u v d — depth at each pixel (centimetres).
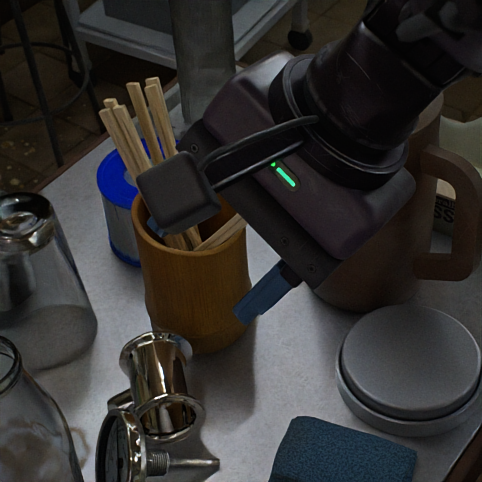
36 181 253.3
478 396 83.3
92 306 95.5
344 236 44.6
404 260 88.6
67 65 290.1
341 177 43.2
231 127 45.2
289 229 46.0
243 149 40.9
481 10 22.1
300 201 45.0
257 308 49.9
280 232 46.4
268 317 93.1
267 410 85.6
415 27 27.9
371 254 87.0
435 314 88.1
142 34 259.0
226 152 38.0
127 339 92.2
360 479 78.4
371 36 40.9
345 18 299.3
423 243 89.3
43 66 290.3
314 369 88.4
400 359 84.7
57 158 239.0
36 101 278.1
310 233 45.6
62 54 294.2
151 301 88.5
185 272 83.0
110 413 79.1
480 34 26.9
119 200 93.6
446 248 98.3
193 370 89.1
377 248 86.5
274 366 88.9
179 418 84.2
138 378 82.4
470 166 79.3
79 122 270.1
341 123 42.3
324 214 44.6
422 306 88.9
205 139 46.3
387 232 85.3
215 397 86.9
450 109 264.5
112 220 96.7
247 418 85.1
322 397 86.2
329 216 44.5
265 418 85.0
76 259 100.2
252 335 91.7
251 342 91.1
